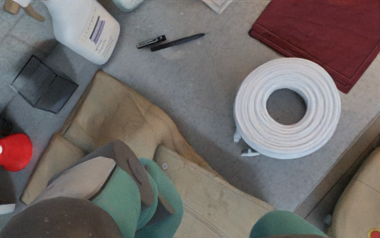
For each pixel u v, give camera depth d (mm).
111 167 86
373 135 1376
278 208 581
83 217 61
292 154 542
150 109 635
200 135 638
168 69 678
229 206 560
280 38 624
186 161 572
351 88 580
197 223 569
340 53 593
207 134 635
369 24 588
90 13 606
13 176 732
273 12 634
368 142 1377
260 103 570
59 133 717
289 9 628
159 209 116
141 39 706
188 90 660
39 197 74
